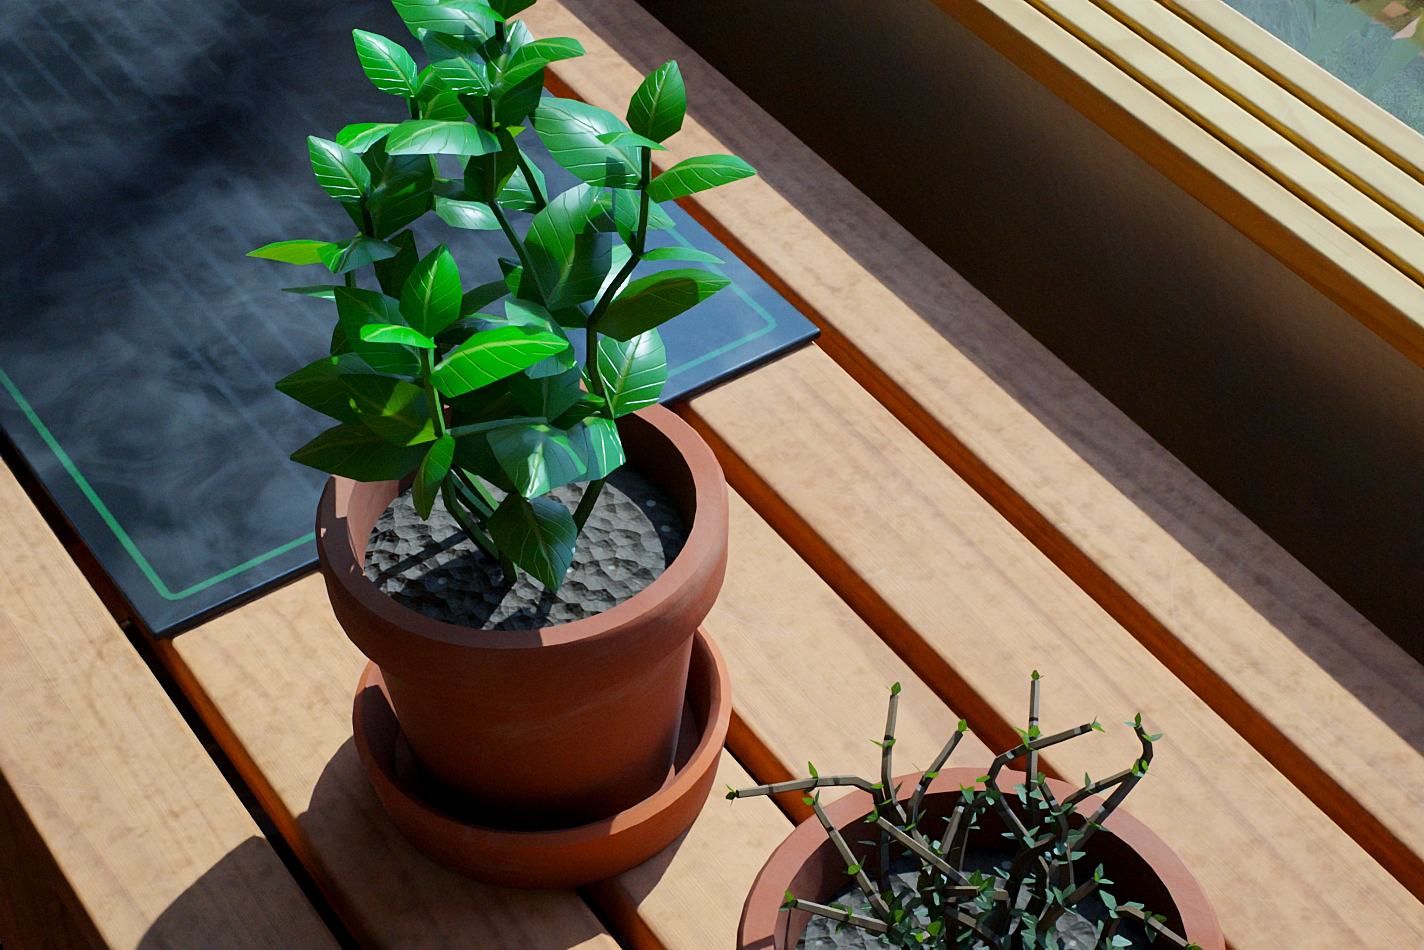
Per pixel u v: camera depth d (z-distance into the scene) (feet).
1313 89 2.879
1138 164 3.027
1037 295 3.603
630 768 2.435
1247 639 2.670
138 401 2.967
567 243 2.151
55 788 2.571
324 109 3.371
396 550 2.391
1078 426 2.911
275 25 3.516
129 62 3.463
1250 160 2.860
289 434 2.919
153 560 2.780
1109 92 2.960
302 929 2.438
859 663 2.662
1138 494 2.829
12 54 3.485
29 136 3.347
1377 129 2.821
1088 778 1.950
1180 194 2.986
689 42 4.232
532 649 2.229
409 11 2.118
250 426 2.931
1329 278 2.756
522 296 2.190
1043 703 2.615
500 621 2.320
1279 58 2.920
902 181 3.778
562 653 2.232
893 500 2.834
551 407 2.184
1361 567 3.204
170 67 3.451
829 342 3.070
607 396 2.241
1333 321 2.837
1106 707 2.609
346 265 2.025
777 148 3.304
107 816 2.544
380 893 2.466
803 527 2.820
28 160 3.310
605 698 2.329
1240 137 2.867
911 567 2.759
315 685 2.661
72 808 2.552
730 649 2.681
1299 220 2.776
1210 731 2.582
